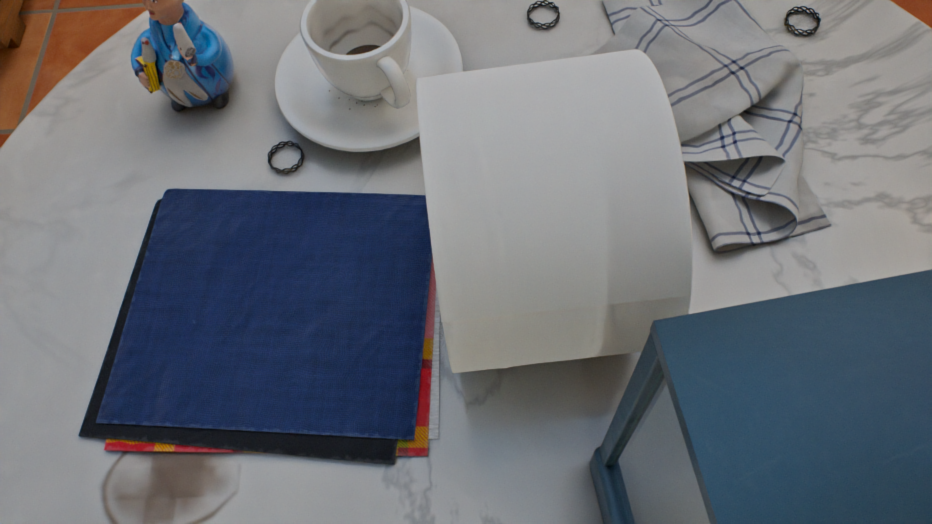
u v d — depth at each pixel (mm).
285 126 454
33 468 366
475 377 374
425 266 399
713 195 404
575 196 274
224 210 423
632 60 302
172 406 371
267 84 470
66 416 377
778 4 476
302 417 364
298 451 358
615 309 286
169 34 424
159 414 369
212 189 431
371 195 423
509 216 274
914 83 441
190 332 389
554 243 275
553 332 293
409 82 453
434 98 295
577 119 281
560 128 280
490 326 287
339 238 410
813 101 440
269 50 484
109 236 425
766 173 406
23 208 437
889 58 451
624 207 273
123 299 402
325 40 437
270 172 439
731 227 395
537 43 473
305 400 368
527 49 471
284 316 390
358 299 393
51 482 362
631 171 274
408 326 384
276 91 446
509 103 289
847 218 403
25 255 422
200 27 433
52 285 412
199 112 463
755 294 385
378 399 367
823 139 427
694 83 420
